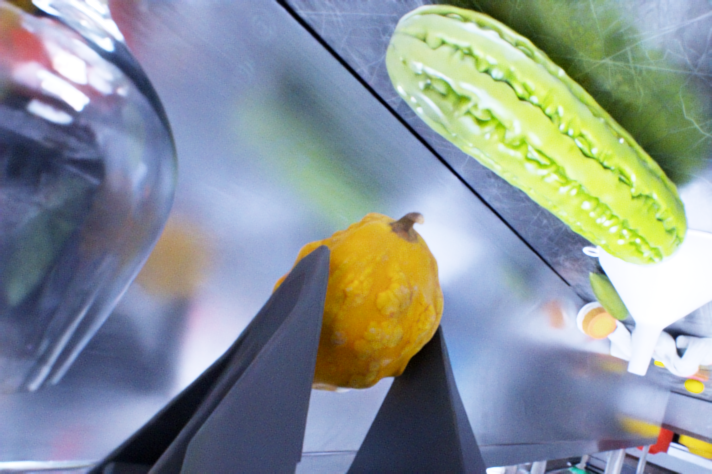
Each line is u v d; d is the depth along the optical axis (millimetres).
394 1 200
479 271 438
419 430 148
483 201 451
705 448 2272
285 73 235
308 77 246
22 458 179
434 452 141
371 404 347
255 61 221
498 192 383
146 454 105
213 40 204
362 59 251
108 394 199
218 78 209
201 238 218
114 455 100
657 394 1674
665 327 738
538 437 680
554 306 622
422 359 161
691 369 732
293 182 252
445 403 146
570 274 585
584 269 540
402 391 161
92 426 196
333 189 275
